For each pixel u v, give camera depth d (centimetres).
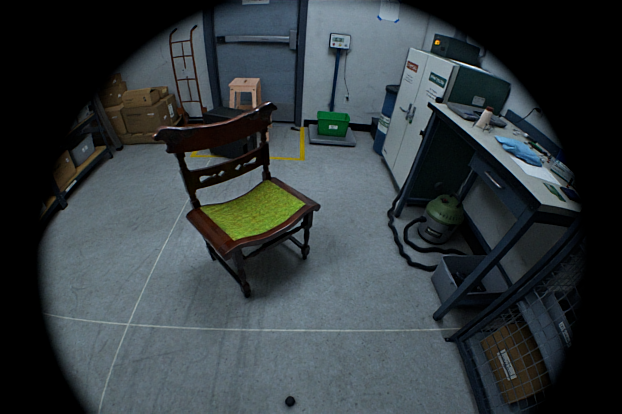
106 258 150.3
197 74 261.0
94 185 204.8
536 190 74.1
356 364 119.8
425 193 200.2
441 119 132.3
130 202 190.4
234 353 118.7
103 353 110.4
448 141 164.5
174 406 99.7
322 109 301.8
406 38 236.4
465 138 106.0
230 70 268.4
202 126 100.5
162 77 258.2
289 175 232.2
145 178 215.0
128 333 119.3
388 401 108.8
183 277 146.0
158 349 115.9
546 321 82.9
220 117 213.4
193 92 276.8
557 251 71.3
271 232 119.3
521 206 81.6
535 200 70.7
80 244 156.2
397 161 217.5
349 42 236.4
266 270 154.5
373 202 213.0
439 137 162.4
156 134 88.7
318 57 254.9
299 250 168.2
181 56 227.8
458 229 198.1
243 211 128.8
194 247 162.7
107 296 132.0
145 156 243.3
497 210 156.4
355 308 141.1
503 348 103.1
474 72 127.2
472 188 182.0
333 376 115.2
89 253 151.7
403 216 203.0
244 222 121.5
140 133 255.0
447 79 135.2
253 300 139.5
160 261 152.6
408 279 158.4
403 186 191.5
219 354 117.7
